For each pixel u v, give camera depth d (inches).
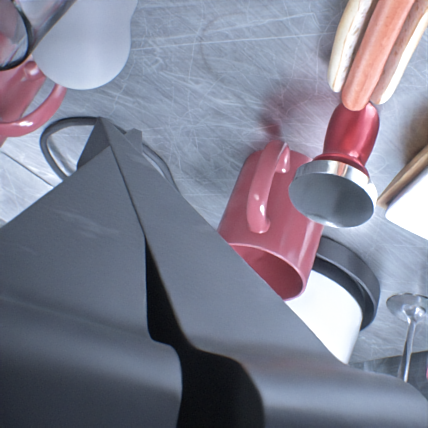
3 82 21.35
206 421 2.52
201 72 21.42
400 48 17.30
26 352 1.98
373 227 25.15
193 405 2.63
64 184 3.50
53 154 27.15
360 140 19.40
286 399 2.32
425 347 30.95
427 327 29.56
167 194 3.94
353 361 33.99
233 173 24.94
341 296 26.20
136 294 2.94
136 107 23.57
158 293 3.12
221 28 19.83
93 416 1.97
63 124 25.01
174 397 2.11
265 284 3.50
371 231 25.37
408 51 17.21
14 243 2.86
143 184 3.92
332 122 19.95
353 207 18.74
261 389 2.30
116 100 23.57
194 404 2.62
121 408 2.02
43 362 1.98
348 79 18.28
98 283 2.88
